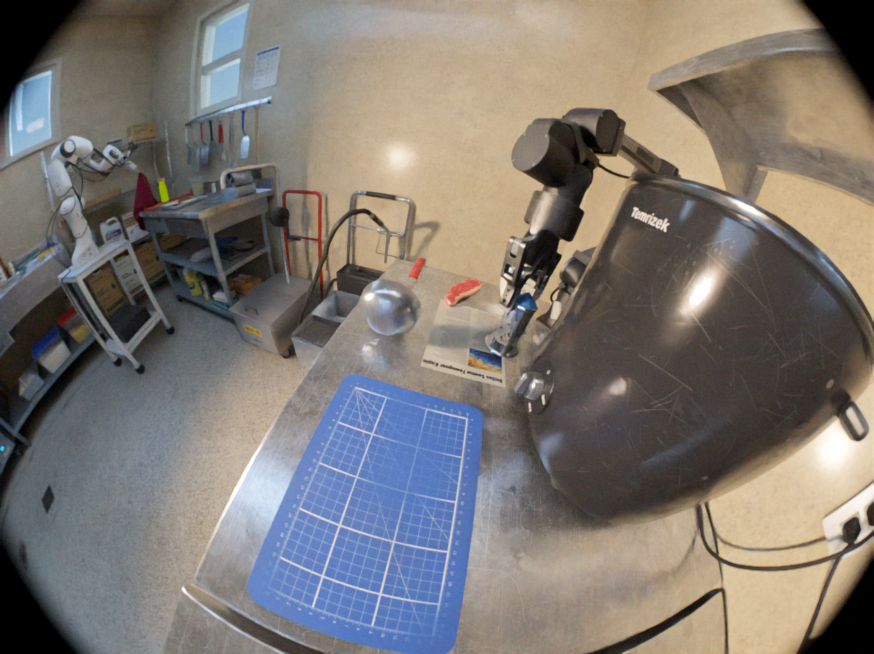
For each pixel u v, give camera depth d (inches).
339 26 19.14
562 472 7.37
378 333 13.47
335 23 18.52
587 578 4.85
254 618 2.24
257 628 2.17
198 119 27.67
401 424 9.36
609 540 6.08
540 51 20.42
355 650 2.49
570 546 6.04
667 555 4.85
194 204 30.76
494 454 9.19
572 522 6.88
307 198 45.88
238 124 32.17
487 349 14.44
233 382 39.67
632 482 4.88
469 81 26.94
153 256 42.91
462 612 4.06
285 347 45.72
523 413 11.19
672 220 3.83
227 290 41.97
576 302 8.76
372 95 30.11
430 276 20.22
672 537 5.55
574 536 6.38
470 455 8.86
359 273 53.15
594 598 4.11
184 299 52.19
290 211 48.40
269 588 3.21
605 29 13.39
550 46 19.25
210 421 31.33
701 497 3.33
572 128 6.64
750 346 2.17
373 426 8.98
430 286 18.87
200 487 21.83
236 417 34.45
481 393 11.72
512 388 12.38
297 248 55.40
